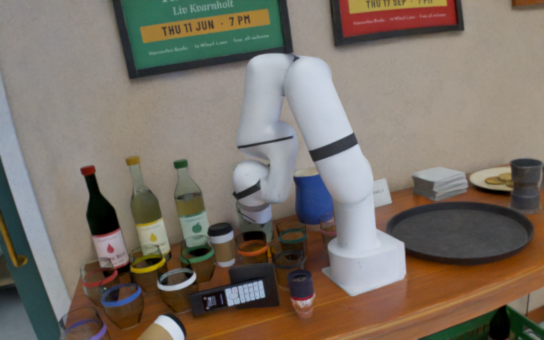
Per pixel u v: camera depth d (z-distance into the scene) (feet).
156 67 3.628
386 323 2.417
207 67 3.798
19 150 3.559
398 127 4.422
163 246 3.616
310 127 2.244
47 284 3.923
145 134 3.823
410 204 4.099
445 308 2.502
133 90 3.700
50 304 4.161
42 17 3.359
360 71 4.157
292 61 2.491
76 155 3.729
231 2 3.667
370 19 4.005
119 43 3.571
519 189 3.423
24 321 8.626
